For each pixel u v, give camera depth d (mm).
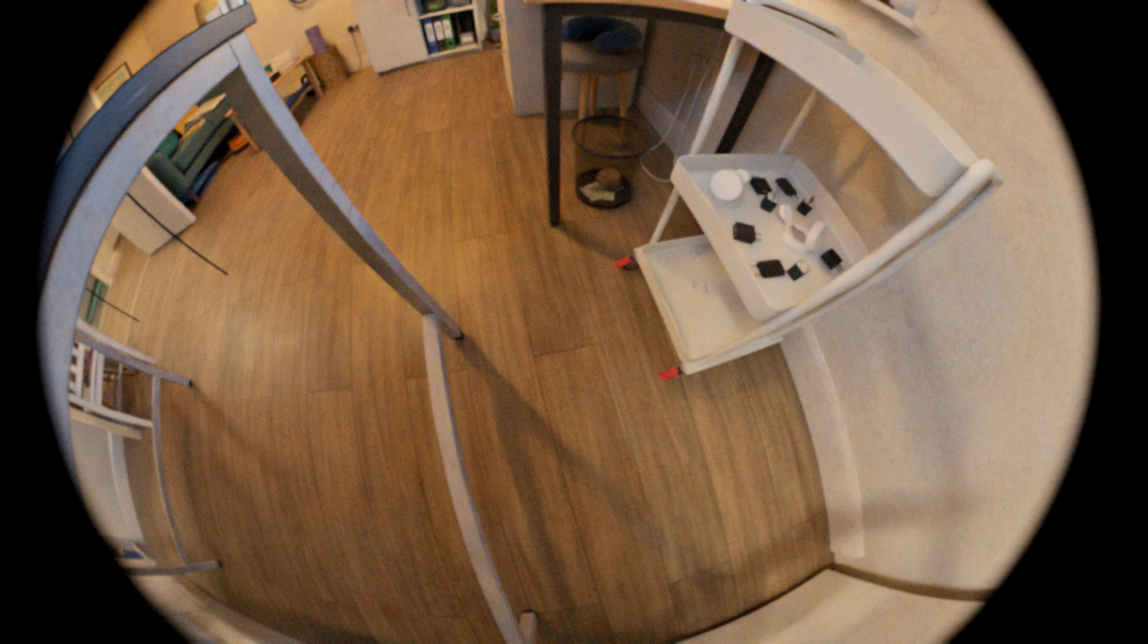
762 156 549
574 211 1036
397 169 1137
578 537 624
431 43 1548
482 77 1506
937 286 333
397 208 1040
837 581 396
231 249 974
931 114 205
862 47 286
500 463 703
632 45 732
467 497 486
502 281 917
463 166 1133
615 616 511
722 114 838
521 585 556
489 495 666
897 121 135
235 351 776
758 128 715
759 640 318
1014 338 150
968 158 171
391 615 462
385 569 540
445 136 1229
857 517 485
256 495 568
